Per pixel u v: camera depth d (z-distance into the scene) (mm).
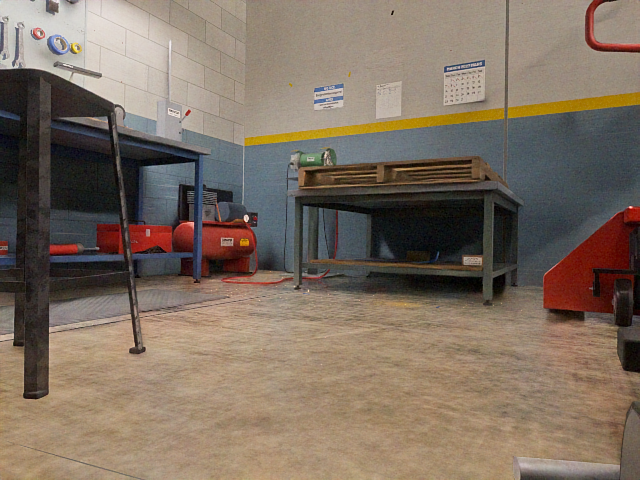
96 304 1976
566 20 3127
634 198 2925
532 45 3229
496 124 3339
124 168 3308
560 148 3134
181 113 3643
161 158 3234
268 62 4347
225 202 3811
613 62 2991
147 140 2657
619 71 2974
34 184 908
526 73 3245
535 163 3209
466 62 3449
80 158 2949
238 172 4418
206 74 4023
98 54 3119
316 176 2794
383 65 3775
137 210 3338
